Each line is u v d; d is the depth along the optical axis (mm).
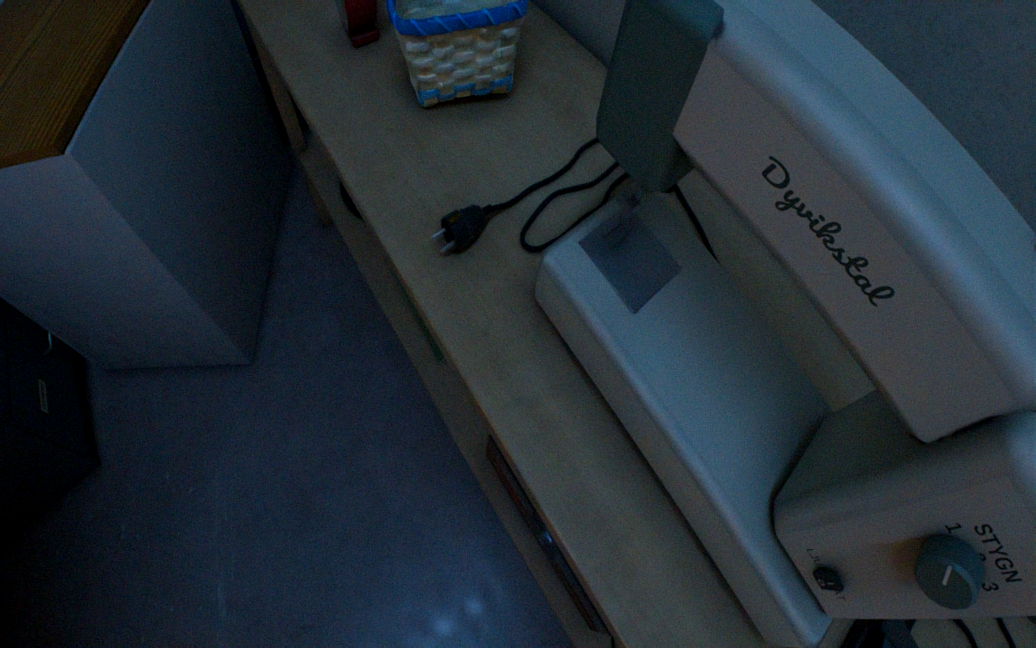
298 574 1057
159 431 1175
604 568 348
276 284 1375
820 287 190
